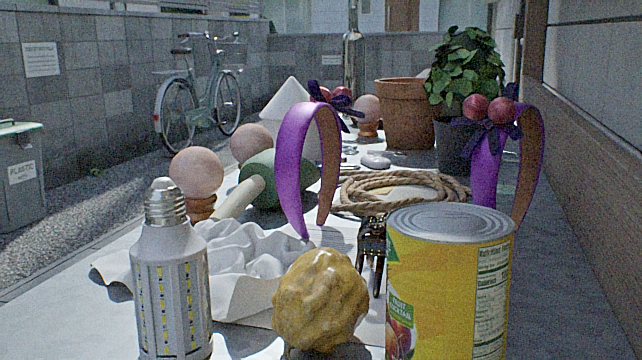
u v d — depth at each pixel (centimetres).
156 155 515.0
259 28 781.5
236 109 717.1
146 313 36.7
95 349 40.2
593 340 40.4
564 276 51.0
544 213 68.6
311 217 68.4
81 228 320.8
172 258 35.7
